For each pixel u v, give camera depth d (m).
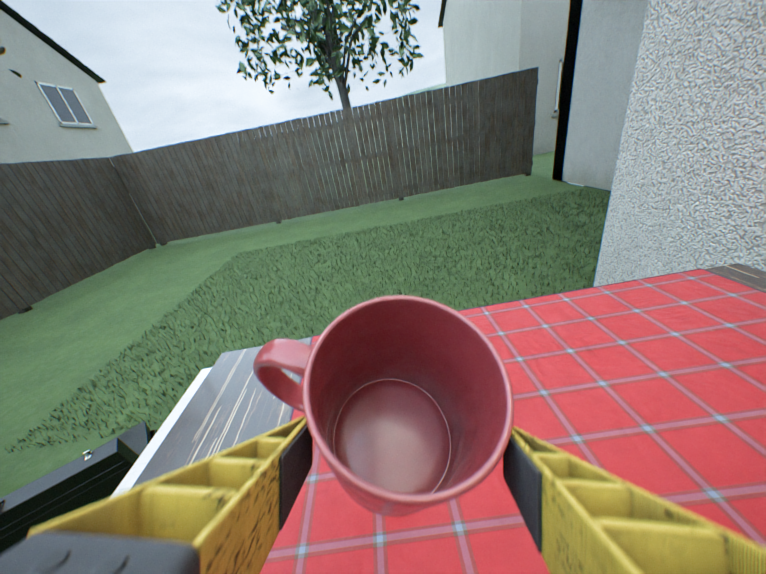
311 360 0.116
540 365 0.536
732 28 0.699
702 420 0.403
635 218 1.041
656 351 0.518
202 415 0.580
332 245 4.183
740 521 0.309
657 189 0.943
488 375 0.127
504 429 0.102
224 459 0.088
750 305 0.576
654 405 0.433
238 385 0.640
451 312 0.133
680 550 0.062
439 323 0.143
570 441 0.408
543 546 0.083
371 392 0.202
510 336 0.619
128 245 5.654
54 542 0.057
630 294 0.672
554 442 0.411
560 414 0.446
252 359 0.715
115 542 0.057
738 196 0.739
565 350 0.557
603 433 0.410
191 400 0.625
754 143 0.693
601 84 3.897
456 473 0.140
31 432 1.840
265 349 0.138
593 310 0.646
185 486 0.082
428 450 0.180
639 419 0.419
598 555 0.060
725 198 0.766
